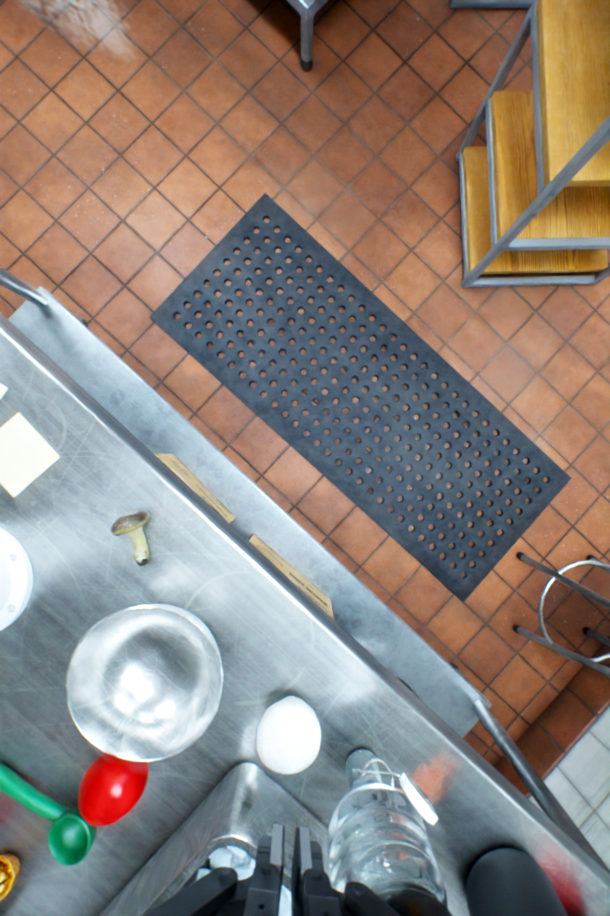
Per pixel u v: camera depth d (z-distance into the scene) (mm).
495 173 1079
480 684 1323
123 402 1074
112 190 1269
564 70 849
